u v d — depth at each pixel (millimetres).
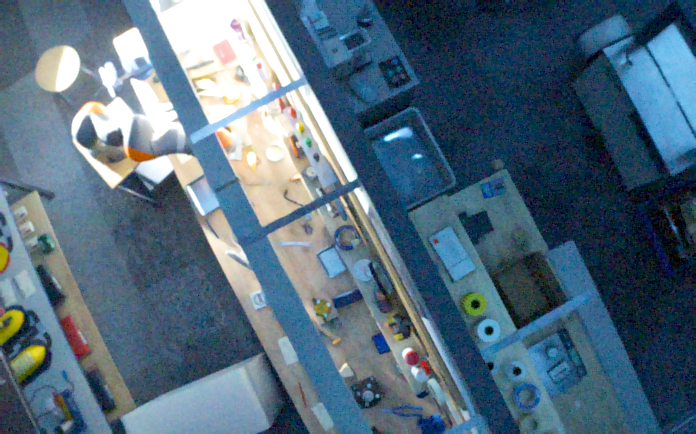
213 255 4249
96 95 4240
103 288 4223
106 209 4232
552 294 3232
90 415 3321
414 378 3058
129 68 3206
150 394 4222
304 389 3358
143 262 4234
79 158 4231
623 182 4315
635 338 4325
